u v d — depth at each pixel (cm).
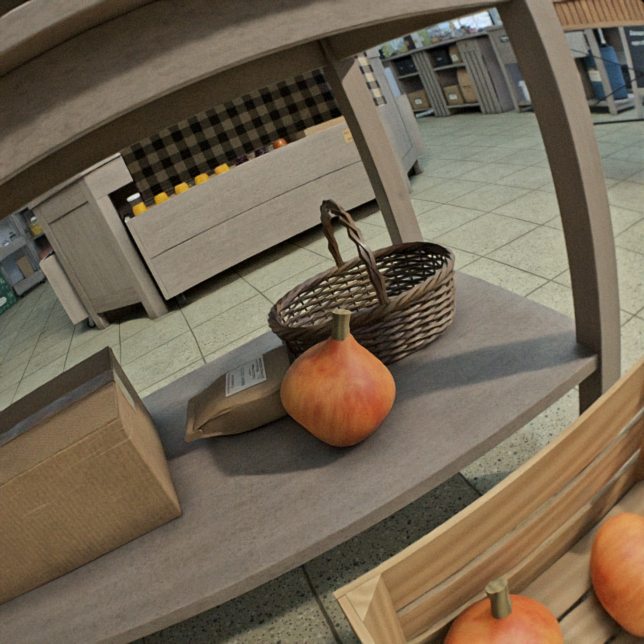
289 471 59.4
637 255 97.0
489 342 61.6
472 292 74.1
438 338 68.1
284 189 199.2
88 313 248.7
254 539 52.3
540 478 37.4
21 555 57.2
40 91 28.4
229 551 52.4
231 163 225.9
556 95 34.9
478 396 54.4
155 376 165.7
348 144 196.3
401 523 74.0
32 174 72.4
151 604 50.0
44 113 29.1
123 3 25.2
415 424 55.9
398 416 58.5
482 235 148.1
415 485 48.5
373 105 78.0
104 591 54.6
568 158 38.7
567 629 37.3
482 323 65.9
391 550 70.6
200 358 161.7
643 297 84.0
